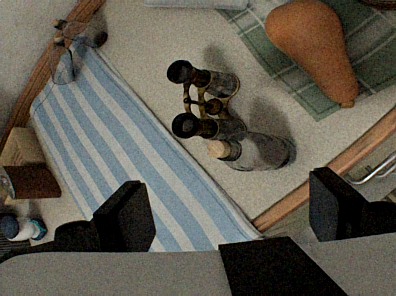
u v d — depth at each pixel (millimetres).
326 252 51
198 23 377
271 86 315
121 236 95
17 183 496
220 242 331
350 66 244
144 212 122
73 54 558
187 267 51
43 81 609
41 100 618
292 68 300
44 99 614
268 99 316
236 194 334
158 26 422
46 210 597
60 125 563
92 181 488
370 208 84
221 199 339
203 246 346
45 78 605
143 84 431
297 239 1176
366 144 256
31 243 657
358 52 259
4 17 439
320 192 108
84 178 503
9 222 531
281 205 302
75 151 524
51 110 592
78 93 531
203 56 370
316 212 115
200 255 56
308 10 223
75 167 522
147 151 413
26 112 651
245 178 328
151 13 434
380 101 248
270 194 310
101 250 81
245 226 314
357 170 486
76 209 523
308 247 54
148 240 122
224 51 351
